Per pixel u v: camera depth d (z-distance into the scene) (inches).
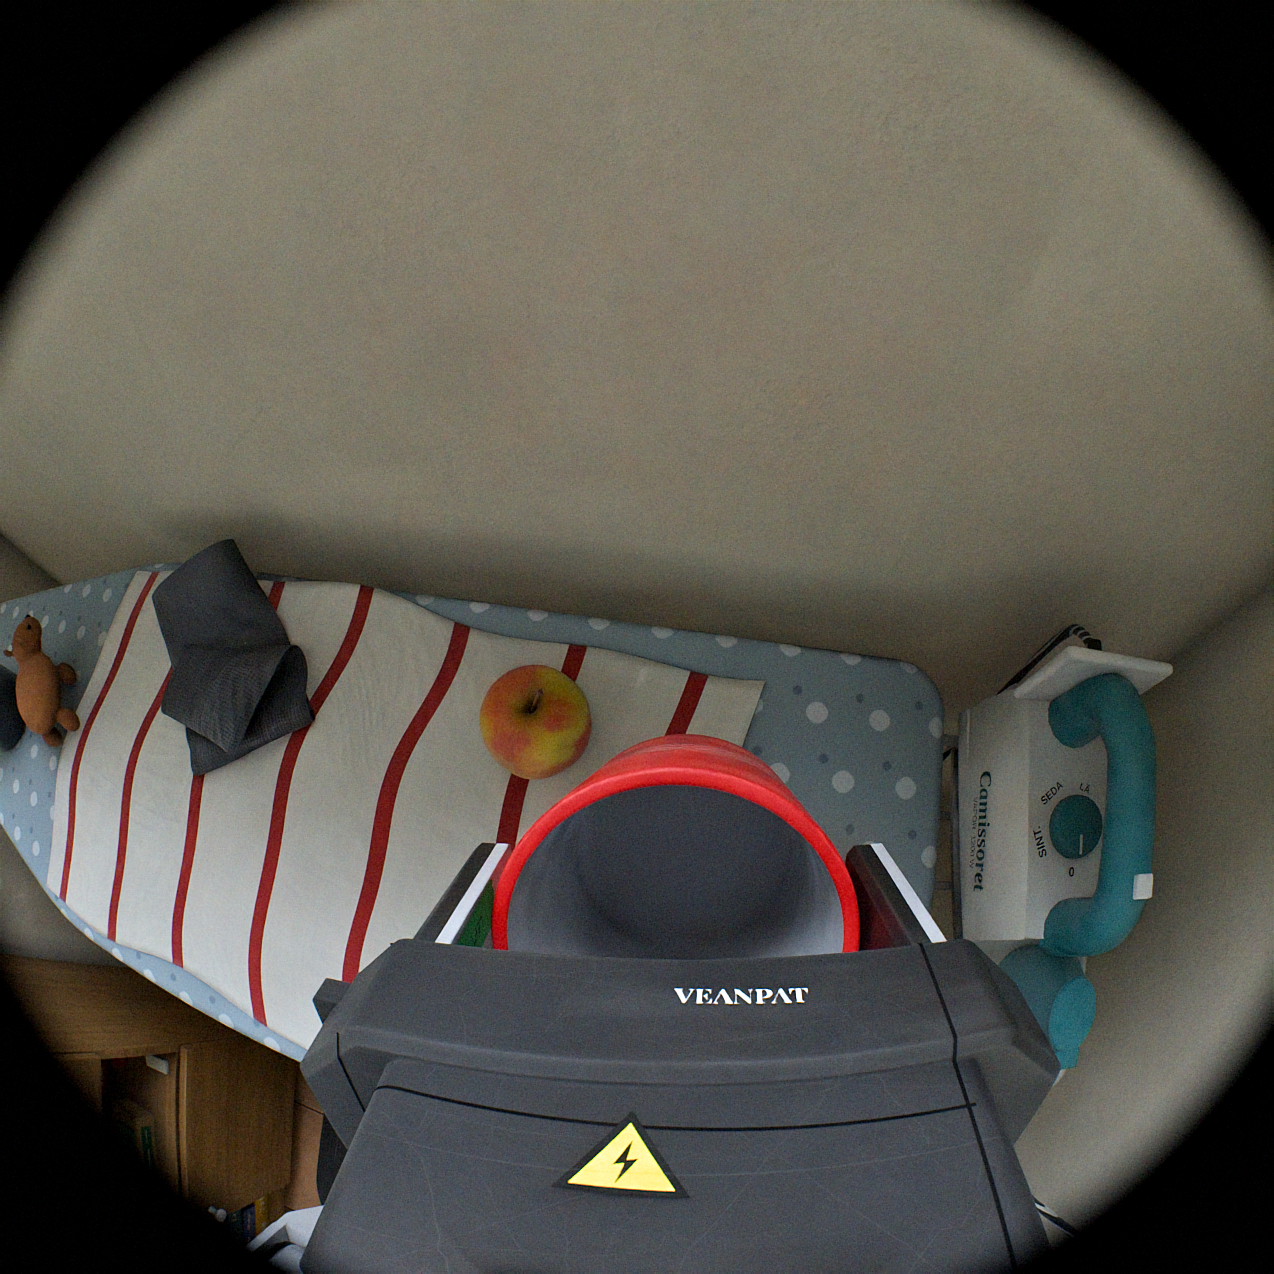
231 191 7.01
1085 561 12.69
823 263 7.90
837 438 11.20
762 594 16.93
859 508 12.94
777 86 5.51
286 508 16.43
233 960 12.62
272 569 20.47
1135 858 9.13
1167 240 5.49
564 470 13.45
